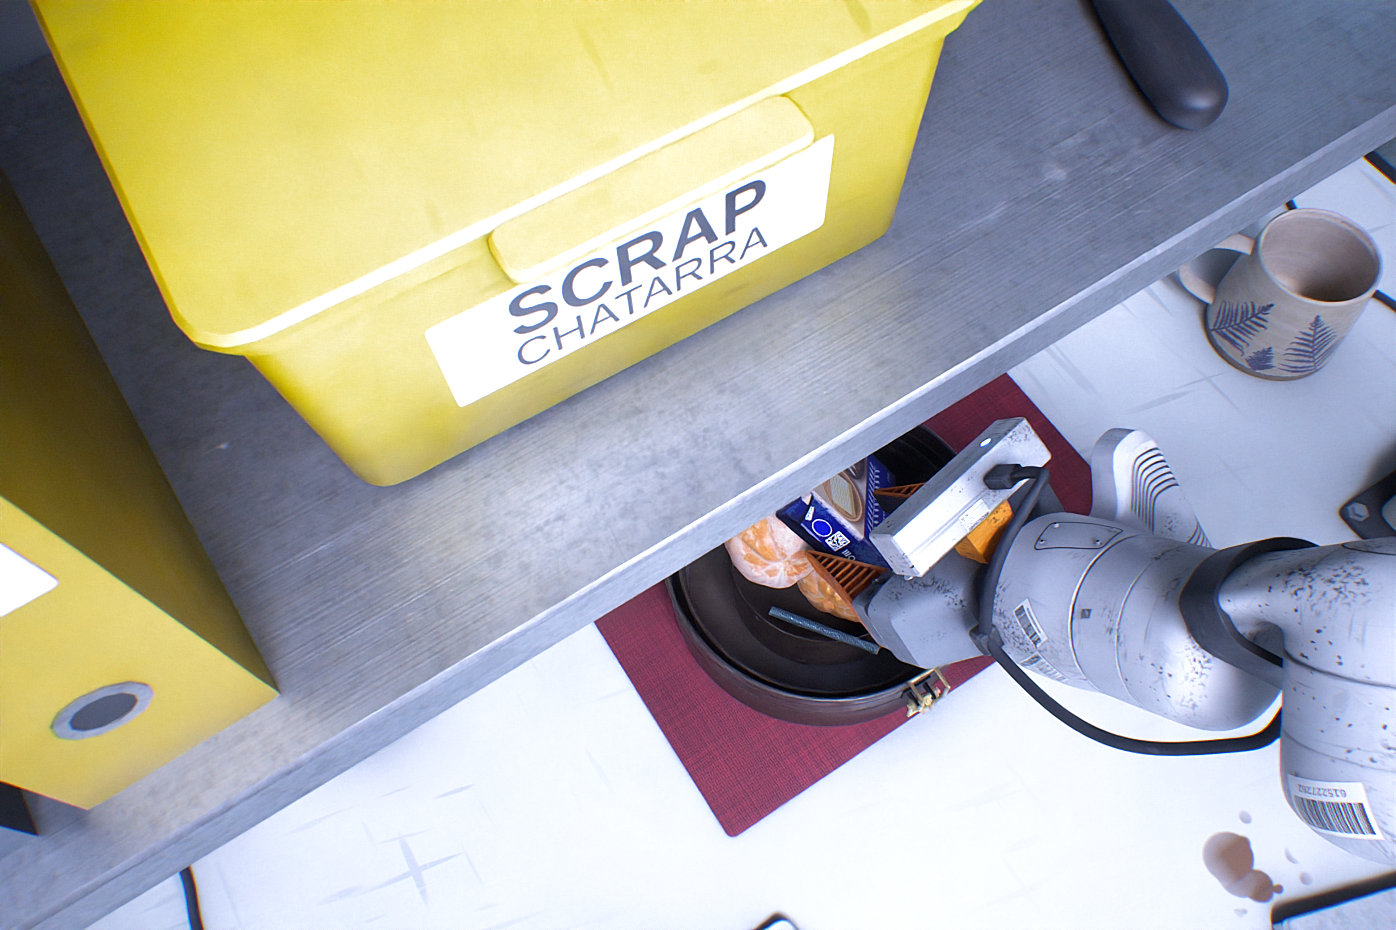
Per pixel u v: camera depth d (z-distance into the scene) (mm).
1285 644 384
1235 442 847
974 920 705
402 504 343
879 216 363
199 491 347
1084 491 830
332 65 278
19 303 304
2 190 380
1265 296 810
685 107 270
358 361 280
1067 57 417
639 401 357
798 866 722
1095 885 712
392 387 297
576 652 787
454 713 770
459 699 338
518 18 284
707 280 338
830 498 673
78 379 316
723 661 701
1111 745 467
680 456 348
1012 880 715
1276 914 703
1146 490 522
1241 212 394
